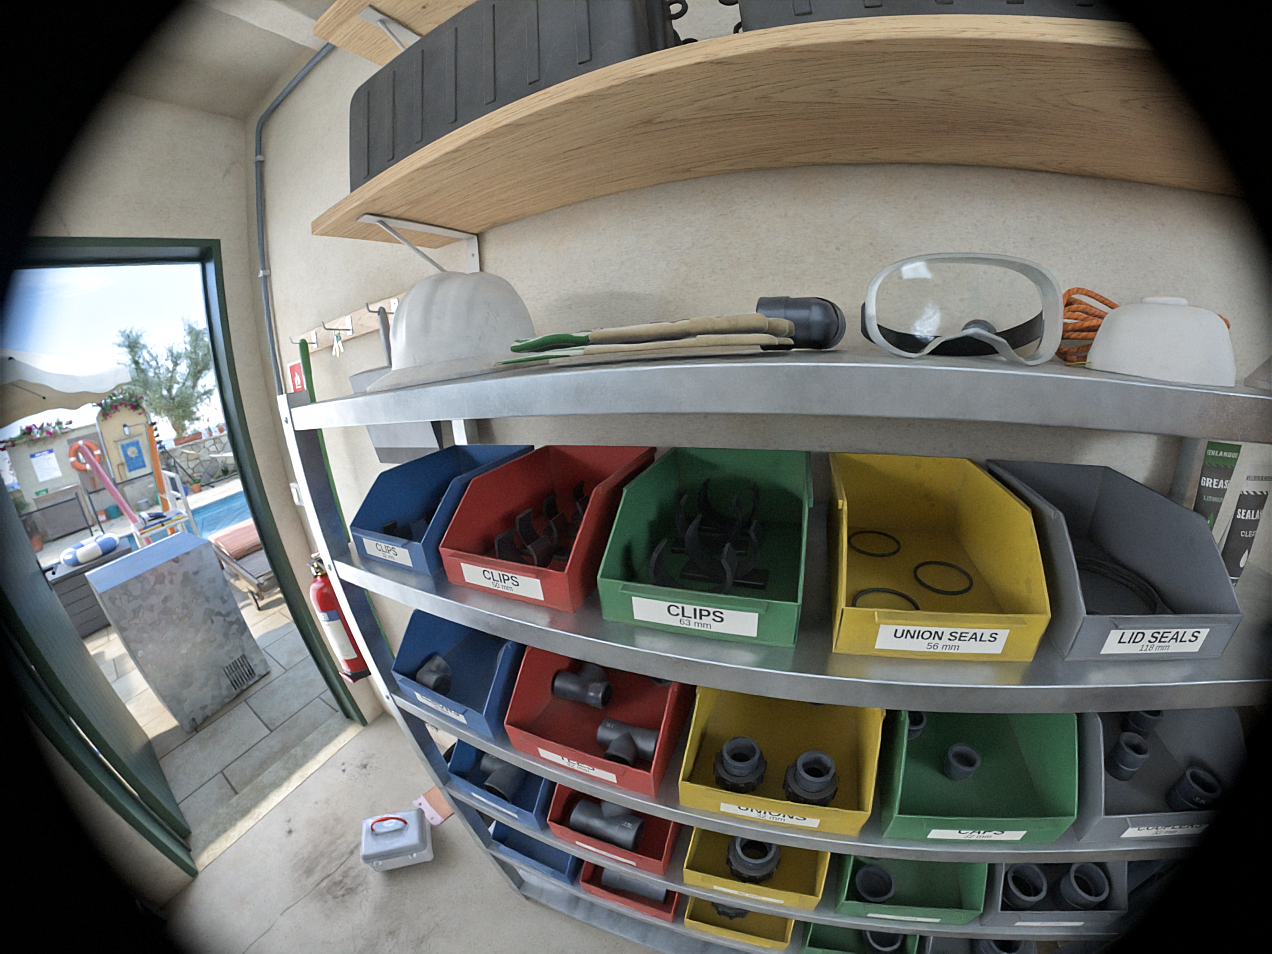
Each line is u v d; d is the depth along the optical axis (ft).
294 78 2.179
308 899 2.434
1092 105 0.618
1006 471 1.173
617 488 1.490
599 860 1.744
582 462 1.971
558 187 1.645
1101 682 0.624
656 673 1.066
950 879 1.296
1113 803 0.810
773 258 1.688
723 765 1.389
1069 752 0.884
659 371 0.804
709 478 1.767
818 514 1.779
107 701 2.791
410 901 2.685
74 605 5.358
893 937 1.553
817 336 1.299
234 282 3.149
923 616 0.826
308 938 2.077
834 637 0.965
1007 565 0.960
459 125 1.161
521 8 0.926
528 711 1.702
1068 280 1.203
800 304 1.293
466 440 2.464
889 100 0.890
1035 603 0.781
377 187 1.277
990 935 1.000
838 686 0.879
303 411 1.356
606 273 1.985
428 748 2.086
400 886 2.817
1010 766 1.127
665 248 1.842
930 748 1.332
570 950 2.415
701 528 1.682
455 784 2.136
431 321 1.378
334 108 2.233
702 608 1.052
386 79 1.193
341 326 2.758
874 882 1.392
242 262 3.181
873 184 1.415
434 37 1.059
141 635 3.613
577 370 0.873
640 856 1.618
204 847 2.551
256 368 3.575
